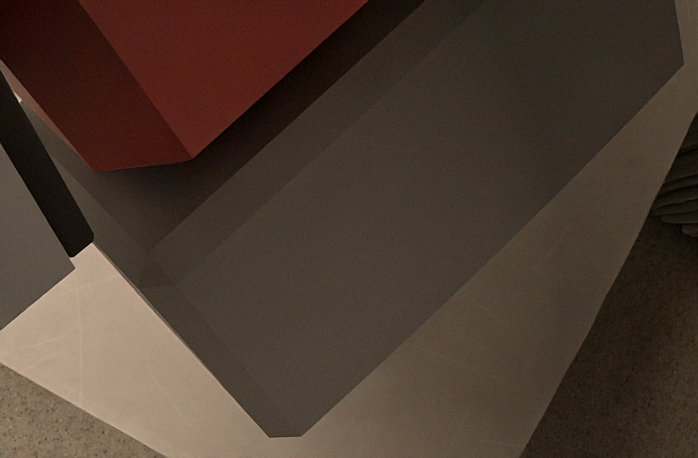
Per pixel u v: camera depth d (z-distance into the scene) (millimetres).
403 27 82
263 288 87
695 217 1054
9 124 58
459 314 238
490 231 99
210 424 239
